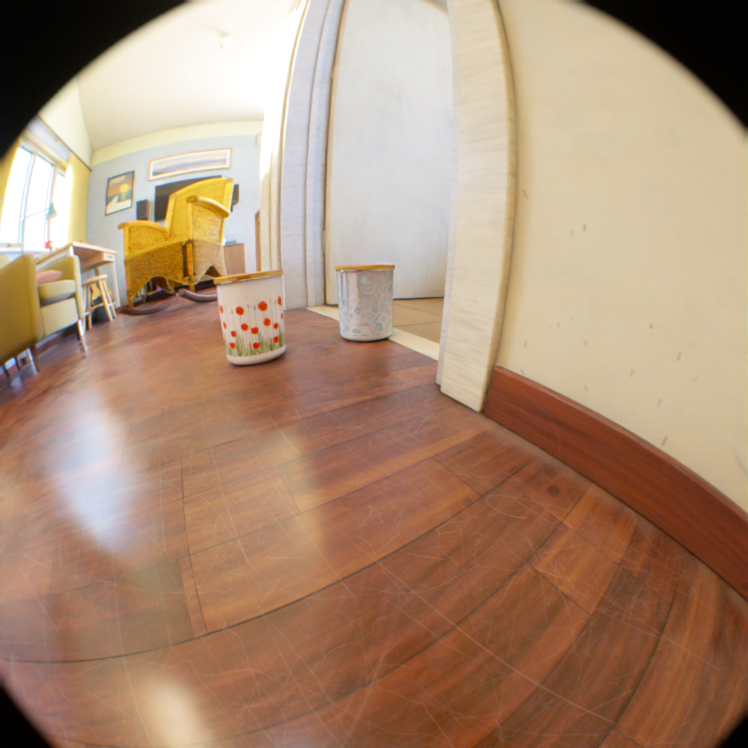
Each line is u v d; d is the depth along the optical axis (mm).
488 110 162
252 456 258
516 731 73
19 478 157
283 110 534
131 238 989
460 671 109
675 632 87
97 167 1176
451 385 368
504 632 127
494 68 117
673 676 60
